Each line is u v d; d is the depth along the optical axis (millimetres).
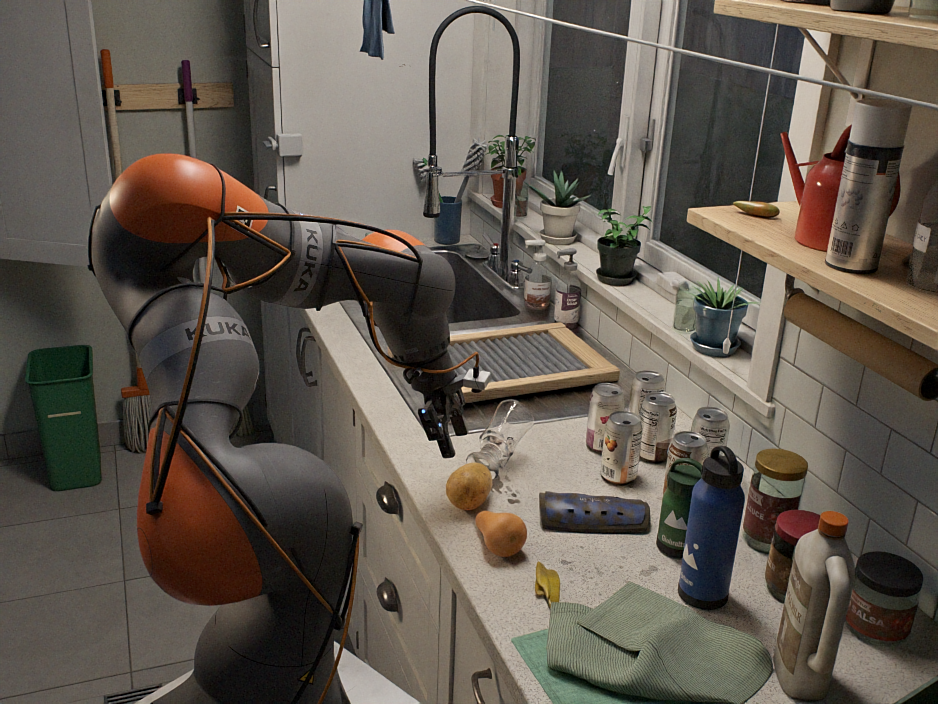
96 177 2883
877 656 1345
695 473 1517
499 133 2909
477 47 2828
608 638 1337
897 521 1464
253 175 3404
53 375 3401
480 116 2878
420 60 2821
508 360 2159
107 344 3461
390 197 2954
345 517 1138
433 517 1620
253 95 3105
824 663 1190
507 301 2574
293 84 2724
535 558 1525
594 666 1282
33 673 2523
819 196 1321
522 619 1390
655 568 1512
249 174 3397
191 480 1060
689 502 1499
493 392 2013
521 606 1417
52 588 2840
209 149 3317
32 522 3143
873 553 1394
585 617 1376
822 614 1204
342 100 2788
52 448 3236
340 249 1364
